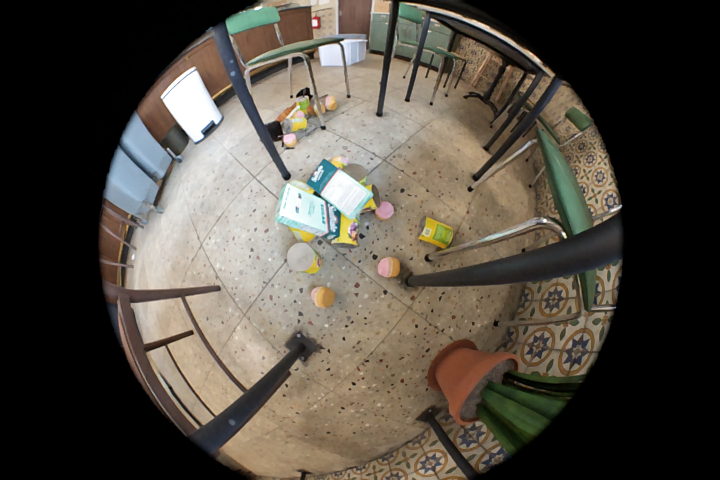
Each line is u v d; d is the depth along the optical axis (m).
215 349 0.376
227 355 0.378
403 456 0.208
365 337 0.439
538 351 0.215
